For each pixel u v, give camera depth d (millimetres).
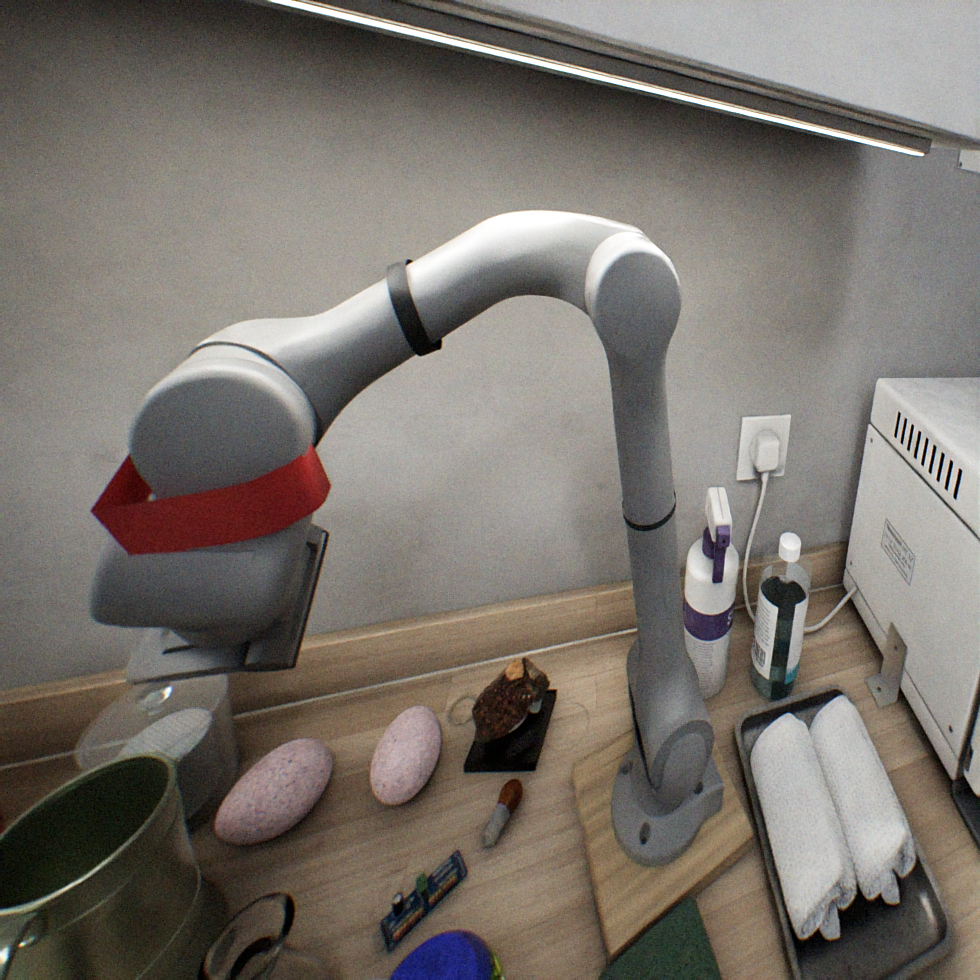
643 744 452
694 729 446
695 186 605
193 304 449
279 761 448
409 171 488
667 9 259
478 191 516
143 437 227
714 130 598
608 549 679
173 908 358
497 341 558
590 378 611
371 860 450
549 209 547
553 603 645
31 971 305
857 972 439
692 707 453
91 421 441
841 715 573
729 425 708
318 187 464
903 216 741
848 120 371
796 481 783
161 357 449
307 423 263
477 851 468
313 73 443
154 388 228
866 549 758
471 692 592
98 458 448
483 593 623
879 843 479
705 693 632
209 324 456
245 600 265
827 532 837
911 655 652
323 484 282
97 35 388
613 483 658
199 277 446
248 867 432
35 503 439
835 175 678
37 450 431
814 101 325
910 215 746
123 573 239
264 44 426
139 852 334
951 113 347
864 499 767
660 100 565
